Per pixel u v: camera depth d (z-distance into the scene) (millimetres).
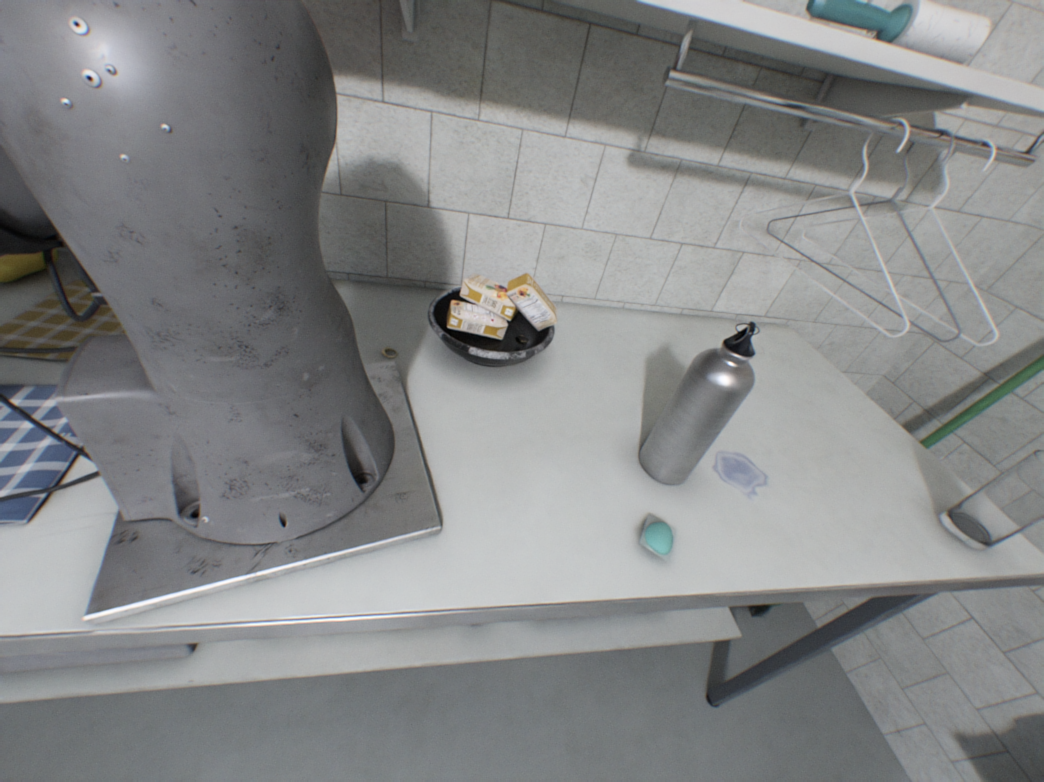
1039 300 929
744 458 642
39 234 286
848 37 442
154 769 887
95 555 381
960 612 1034
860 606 784
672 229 851
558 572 449
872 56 457
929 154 814
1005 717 945
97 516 407
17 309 602
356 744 974
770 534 539
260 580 388
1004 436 973
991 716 968
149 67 178
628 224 833
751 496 584
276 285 268
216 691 1000
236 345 288
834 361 1175
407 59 620
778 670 954
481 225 798
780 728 1155
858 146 787
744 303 1000
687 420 503
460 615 406
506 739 1030
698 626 1108
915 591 541
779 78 696
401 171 719
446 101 661
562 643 1016
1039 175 872
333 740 972
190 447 353
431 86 645
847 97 670
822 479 637
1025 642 921
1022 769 915
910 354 1173
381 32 597
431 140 694
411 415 584
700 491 574
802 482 624
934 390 1113
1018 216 933
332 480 412
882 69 476
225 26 190
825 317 1062
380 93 643
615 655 1220
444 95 655
